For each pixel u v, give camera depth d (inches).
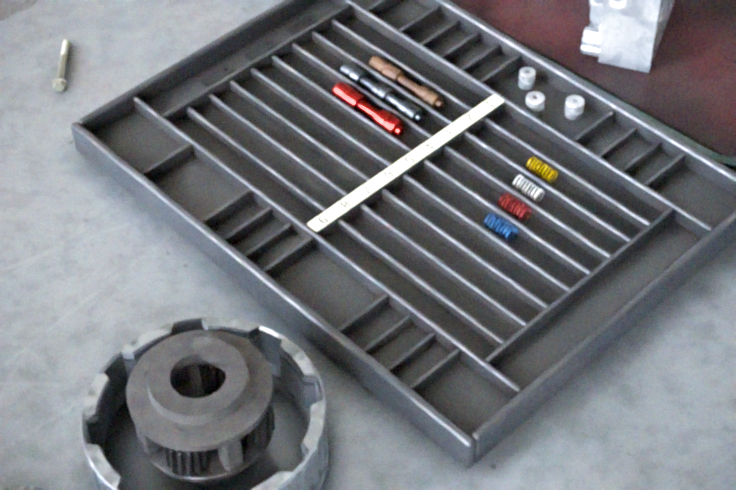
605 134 42.34
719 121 43.20
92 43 46.53
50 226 40.93
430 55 44.25
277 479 32.41
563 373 35.90
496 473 35.02
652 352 37.53
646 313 37.90
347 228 39.39
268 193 40.84
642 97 43.99
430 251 39.23
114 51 46.24
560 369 35.66
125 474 34.86
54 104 44.51
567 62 45.17
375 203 40.51
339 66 44.61
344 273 38.71
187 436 32.10
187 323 35.66
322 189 40.92
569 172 40.74
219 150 42.08
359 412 36.33
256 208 40.43
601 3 44.01
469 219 39.52
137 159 41.86
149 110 42.60
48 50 46.31
